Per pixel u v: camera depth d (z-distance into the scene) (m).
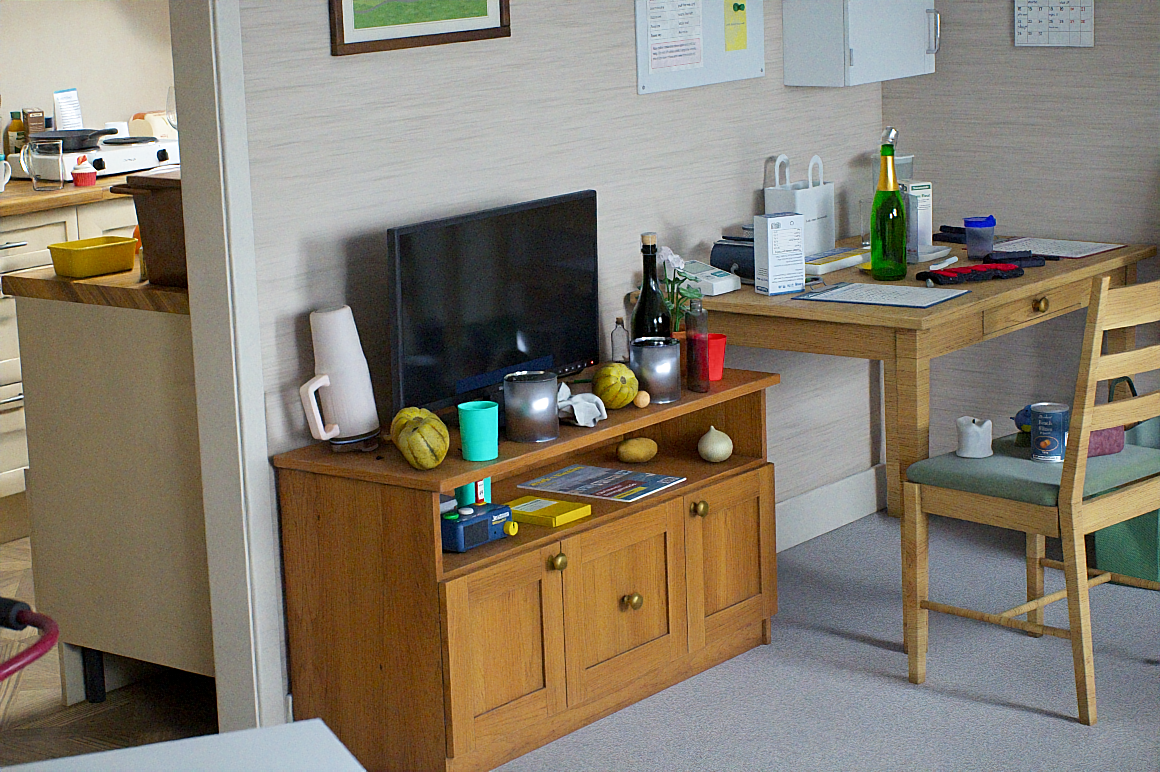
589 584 4.852
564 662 4.799
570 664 4.814
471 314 4.808
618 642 4.946
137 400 4.862
